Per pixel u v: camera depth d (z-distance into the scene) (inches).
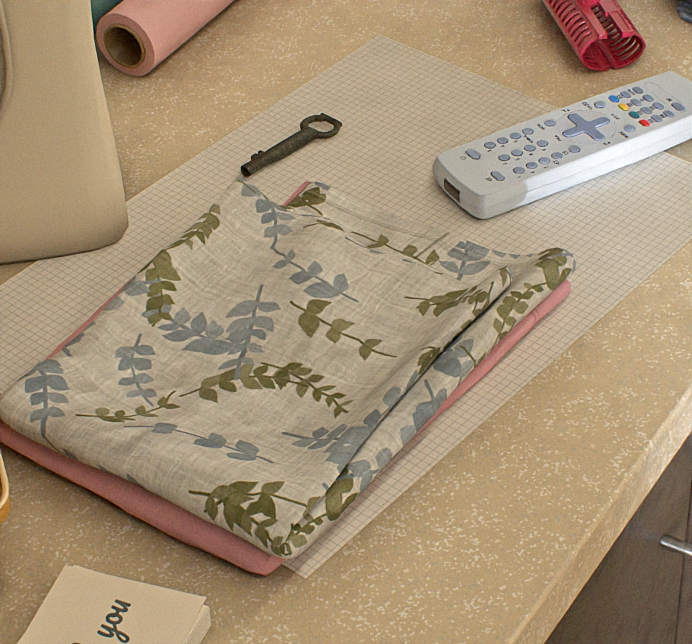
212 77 53.83
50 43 44.26
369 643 38.33
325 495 39.83
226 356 43.77
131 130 51.99
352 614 38.91
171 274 45.74
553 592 39.50
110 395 42.70
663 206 48.78
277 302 45.08
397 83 53.32
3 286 47.10
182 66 54.29
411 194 49.46
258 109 52.57
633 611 51.48
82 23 44.32
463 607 38.96
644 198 49.05
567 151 49.16
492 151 49.25
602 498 41.15
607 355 44.60
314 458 40.50
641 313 45.69
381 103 52.61
